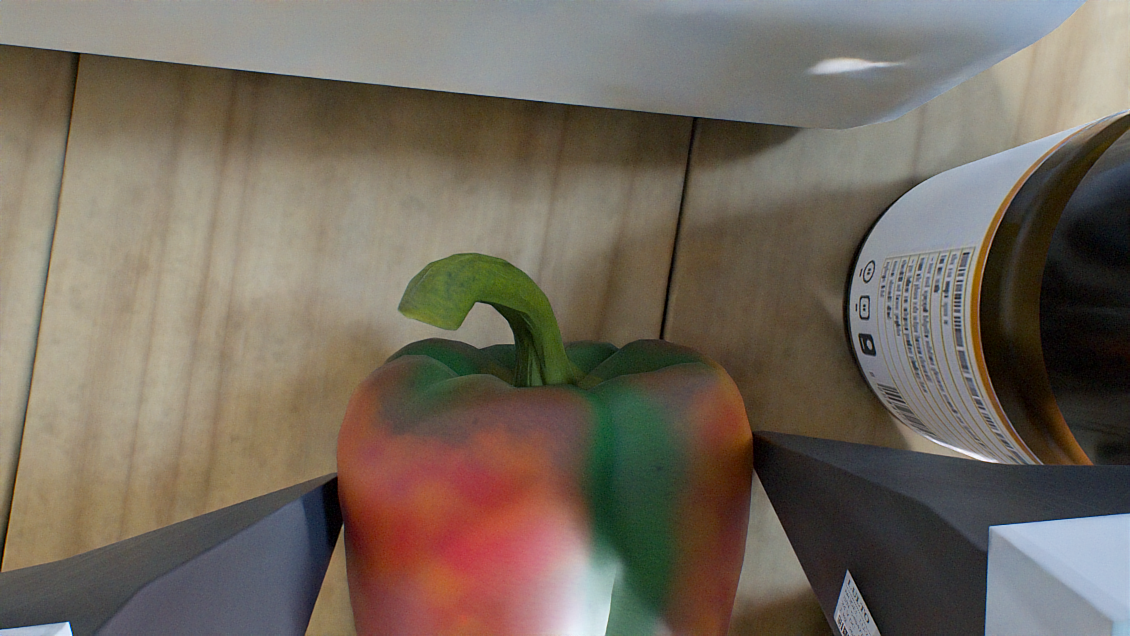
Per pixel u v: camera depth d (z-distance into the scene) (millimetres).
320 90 158
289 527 87
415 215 158
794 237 159
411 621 88
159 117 158
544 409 89
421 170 158
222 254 158
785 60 100
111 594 56
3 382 158
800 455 90
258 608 77
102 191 158
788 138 159
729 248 159
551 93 127
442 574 84
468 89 130
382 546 87
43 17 115
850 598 77
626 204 159
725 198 159
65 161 158
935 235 120
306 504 94
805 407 159
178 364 158
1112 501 57
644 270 159
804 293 159
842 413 159
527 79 121
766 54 99
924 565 60
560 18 93
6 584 62
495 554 84
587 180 158
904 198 147
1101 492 59
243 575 74
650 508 93
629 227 159
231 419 158
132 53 129
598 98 128
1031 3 84
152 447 158
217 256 158
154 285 158
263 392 158
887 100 113
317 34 109
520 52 108
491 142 158
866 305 141
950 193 125
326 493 102
